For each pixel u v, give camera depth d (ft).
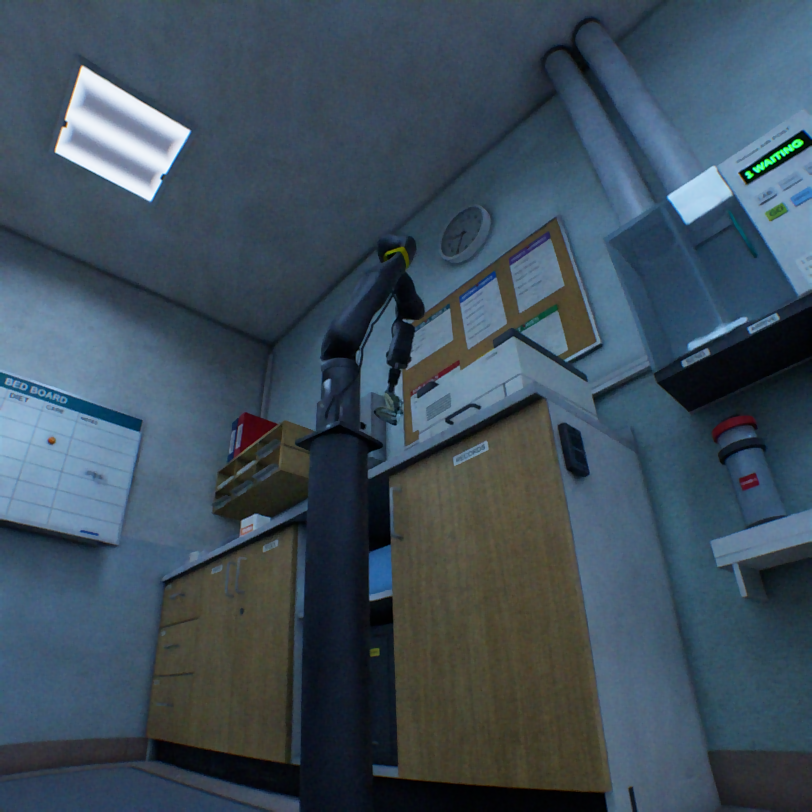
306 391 10.321
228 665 5.843
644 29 6.399
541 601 3.132
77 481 8.112
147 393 9.776
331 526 3.216
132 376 9.685
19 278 8.752
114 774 5.628
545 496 3.393
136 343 10.028
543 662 2.961
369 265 10.116
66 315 9.161
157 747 7.166
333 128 7.876
